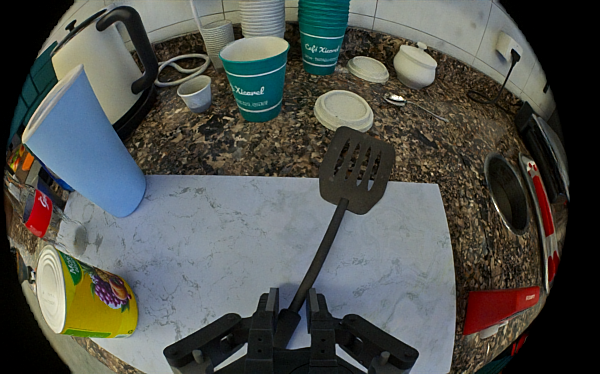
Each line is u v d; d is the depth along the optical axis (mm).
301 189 223
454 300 154
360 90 315
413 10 260
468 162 247
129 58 230
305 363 78
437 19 256
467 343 125
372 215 207
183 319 157
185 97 256
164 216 208
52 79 175
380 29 325
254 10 224
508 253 170
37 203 99
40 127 64
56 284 70
